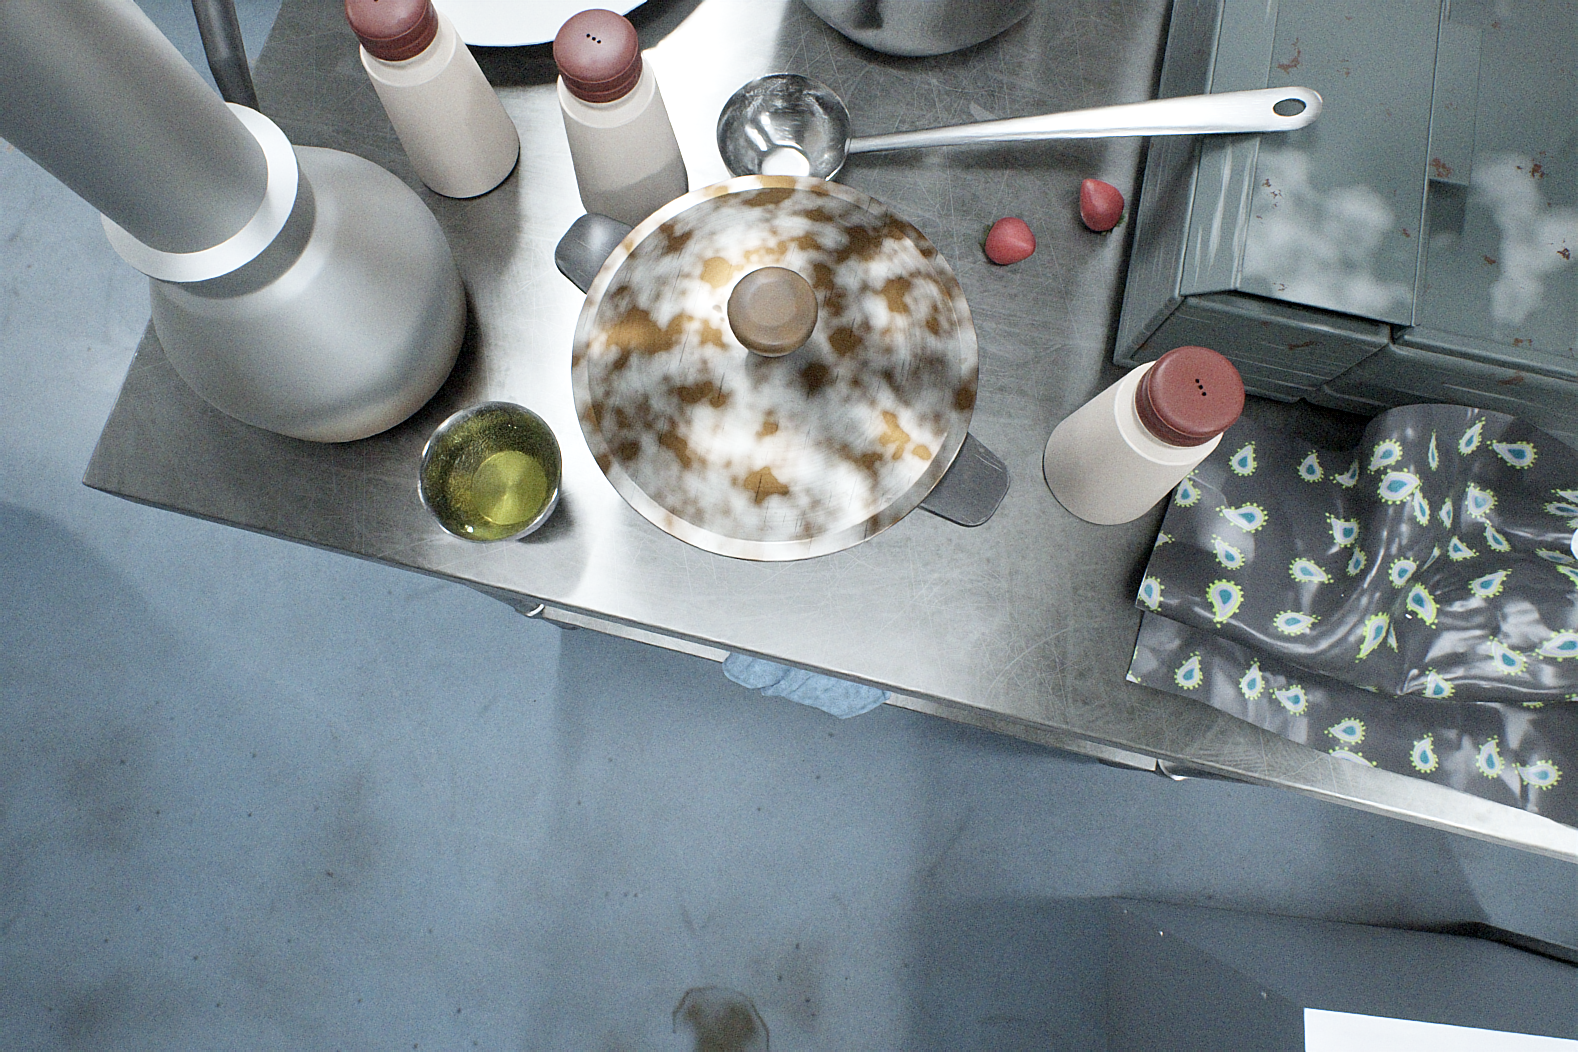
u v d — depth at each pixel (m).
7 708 1.348
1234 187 0.386
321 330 0.391
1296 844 1.260
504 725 1.324
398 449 0.471
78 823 1.309
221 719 1.336
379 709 1.334
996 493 0.393
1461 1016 0.773
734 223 0.407
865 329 0.387
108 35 0.271
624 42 0.394
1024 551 0.451
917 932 1.248
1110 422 0.384
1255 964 0.902
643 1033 1.228
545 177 0.504
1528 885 1.241
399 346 0.416
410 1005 1.244
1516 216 0.397
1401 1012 0.767
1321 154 0.385
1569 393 0.386
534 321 0.485
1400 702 0.427
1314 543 0.420
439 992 1.246
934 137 0.445
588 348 0.407
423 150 0.467
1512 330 0.386
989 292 0.482
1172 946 1.024
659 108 0.431
